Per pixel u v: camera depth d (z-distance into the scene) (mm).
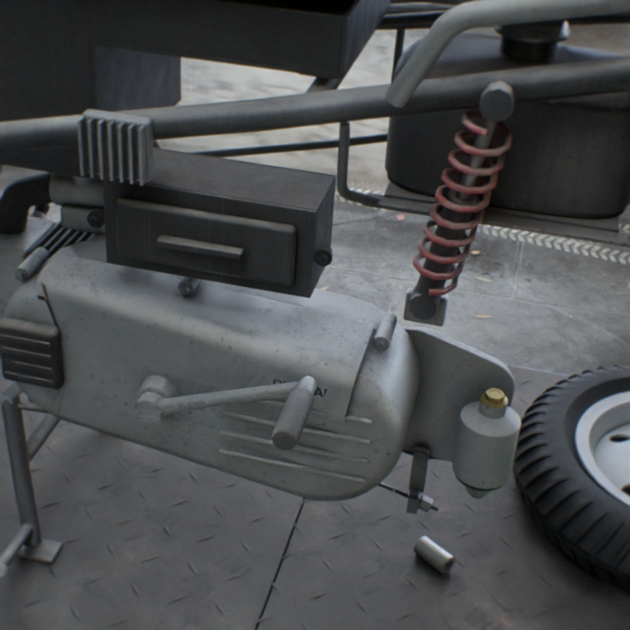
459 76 861
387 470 1003
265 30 886
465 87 853
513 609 1221
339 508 1350
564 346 2483
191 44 908
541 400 1422
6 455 1403
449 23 784
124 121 890
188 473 1392
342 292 2639
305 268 962
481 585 1251
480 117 891
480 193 896
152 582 1227
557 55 952
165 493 1356
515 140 918
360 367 974
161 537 1289
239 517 1326
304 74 911
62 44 938
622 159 916
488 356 1080
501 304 2631
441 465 1433
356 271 2737
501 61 934
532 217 946
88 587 1215
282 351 974
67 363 1066
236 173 990
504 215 951
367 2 944
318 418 985
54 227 1189
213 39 901
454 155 900
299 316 1019
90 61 940
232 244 955
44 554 1247
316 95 873
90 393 1077
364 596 1226
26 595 1200
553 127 905
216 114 886
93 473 1382
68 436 1443
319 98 869
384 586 1241
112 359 1041
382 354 1005
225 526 1311
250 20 885
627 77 837
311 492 1033
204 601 1207
